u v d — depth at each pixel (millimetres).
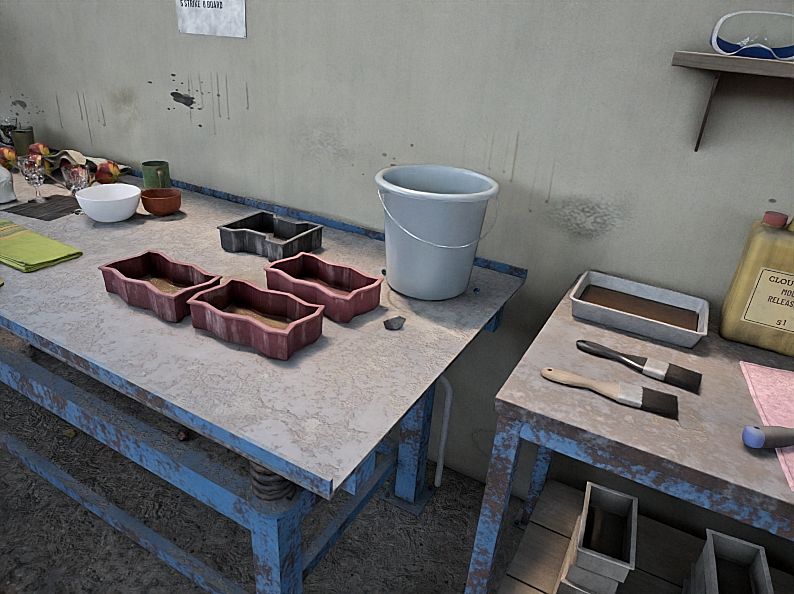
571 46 1247
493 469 966
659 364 986
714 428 855
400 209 1205
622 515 1352
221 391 936
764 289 1046
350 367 1029
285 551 1077
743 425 866
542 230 1443
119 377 913
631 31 1178
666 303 1223
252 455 803
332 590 1478
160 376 962
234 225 1515
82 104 2176
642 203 1298
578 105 1287
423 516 1728
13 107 2424
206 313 1088
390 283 1333
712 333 1143
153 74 1923
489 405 1738
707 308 1147
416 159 1546
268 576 1109
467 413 1794
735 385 970
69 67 2133
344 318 1170
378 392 965
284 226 1557
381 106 1538
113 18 1919
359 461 810
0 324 1075
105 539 1567
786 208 1158
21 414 2015
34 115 2366
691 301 1198
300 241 1460
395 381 998
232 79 1759
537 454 1594
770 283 1037
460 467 1897
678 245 1293
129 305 1183
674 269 1317
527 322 1564
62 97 2223
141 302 1170
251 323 1039
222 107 1823
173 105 1931
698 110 1172
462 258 1257
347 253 1532
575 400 899
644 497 1587
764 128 1125
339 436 856
